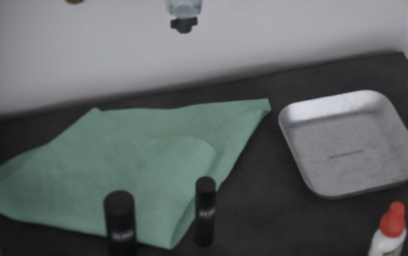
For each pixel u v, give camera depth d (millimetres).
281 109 1102
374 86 1147
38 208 937
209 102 1101
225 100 1106
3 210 938
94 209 936
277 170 1028
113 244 873
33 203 942
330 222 978
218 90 1118
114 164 1001
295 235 961
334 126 1070
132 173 996
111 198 848
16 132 1039
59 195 954
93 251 925
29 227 941
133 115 1068
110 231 859
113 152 1019
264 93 1121
